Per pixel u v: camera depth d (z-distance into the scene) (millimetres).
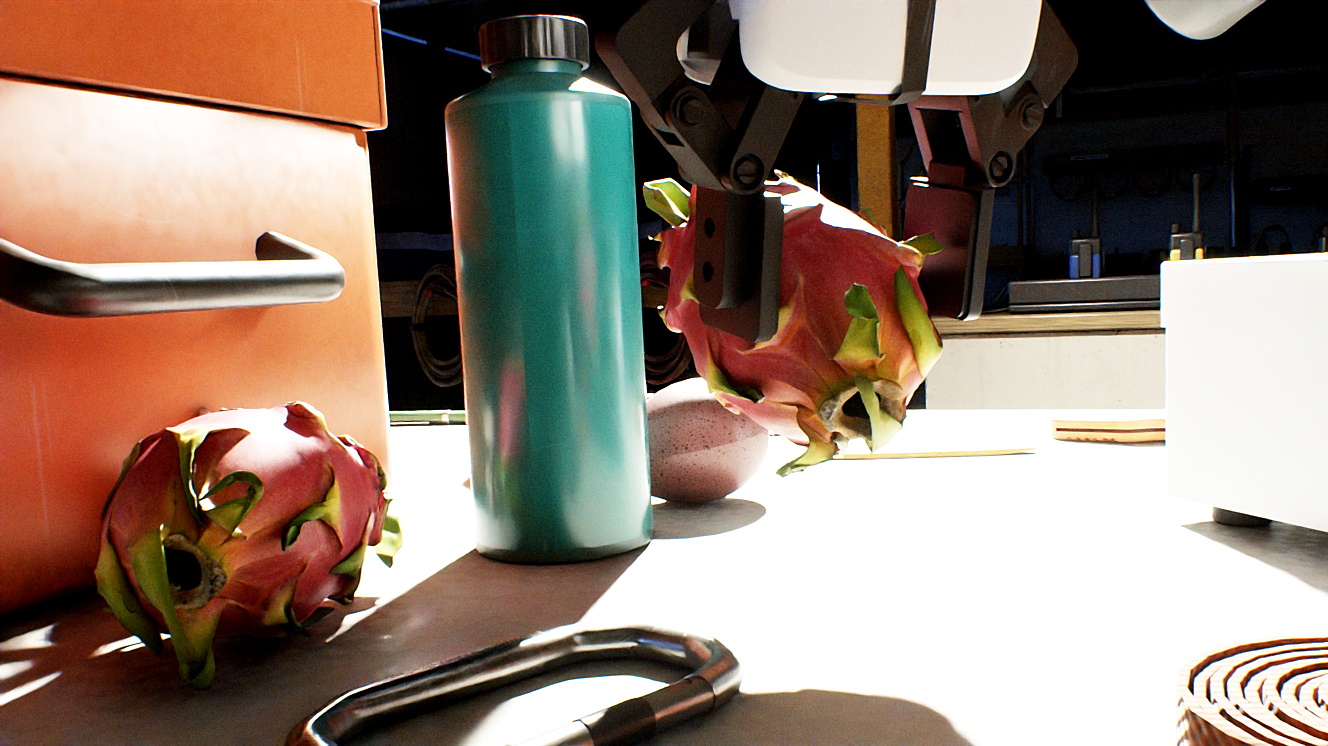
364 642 366
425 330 2552
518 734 286
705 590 406
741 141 298
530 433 446
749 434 539
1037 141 7911
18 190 402
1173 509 496
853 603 382
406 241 2890
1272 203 7455
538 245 437
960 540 460
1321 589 372
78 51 425
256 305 453
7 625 406
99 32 433
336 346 554
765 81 295
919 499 543
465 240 450
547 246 437
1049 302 2151
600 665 334
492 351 448
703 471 531
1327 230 2195
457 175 450
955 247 349
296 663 349
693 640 322
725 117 319
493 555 462
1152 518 482
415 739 286
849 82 303
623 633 334
